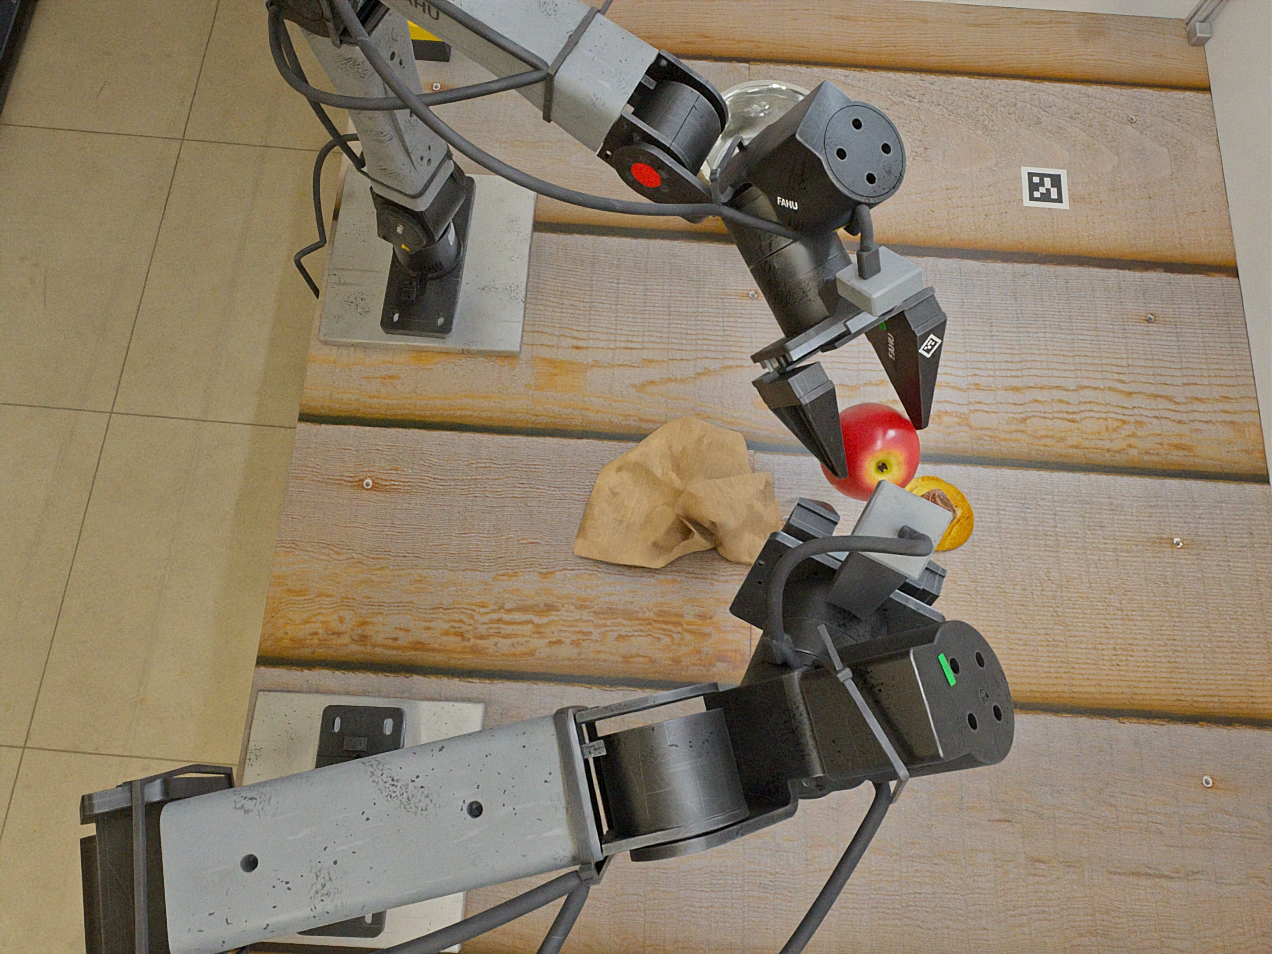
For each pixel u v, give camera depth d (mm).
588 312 943
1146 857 805
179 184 1782
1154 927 789
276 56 553
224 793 357
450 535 872
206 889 343
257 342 1691
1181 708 843
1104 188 1003
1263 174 946
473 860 348
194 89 1846
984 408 924
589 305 946
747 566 871
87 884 396
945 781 819
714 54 1040
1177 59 1055
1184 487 905
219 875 345
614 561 855
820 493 894
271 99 1844
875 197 502
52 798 1457
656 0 1060
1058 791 820
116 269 1726
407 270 915
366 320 917
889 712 351
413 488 885
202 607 1549
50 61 1856
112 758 1476
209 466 1621
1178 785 824
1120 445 916
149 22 1890
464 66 1027
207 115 1829
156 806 364
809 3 1064
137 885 332
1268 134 942
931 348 592
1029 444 914
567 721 357
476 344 912
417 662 837
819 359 935
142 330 1692
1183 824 814
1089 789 821
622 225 974
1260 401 930
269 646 838
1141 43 1060
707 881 791
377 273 932
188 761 1478
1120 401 930
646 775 350
